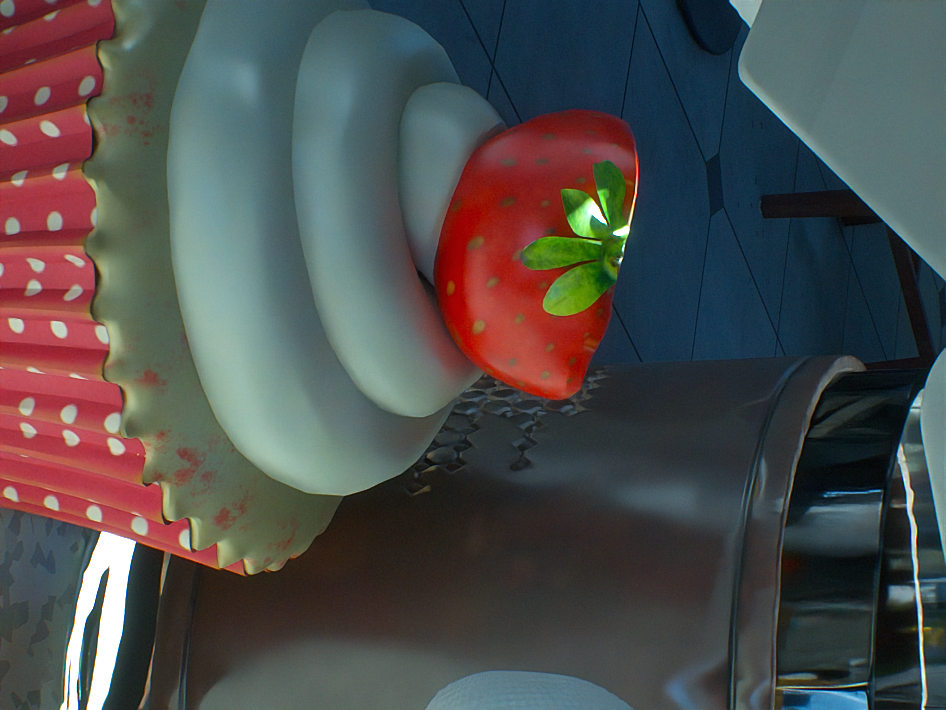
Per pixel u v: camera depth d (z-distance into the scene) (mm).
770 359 301
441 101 249
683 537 272
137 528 251
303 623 282
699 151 3432
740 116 3648
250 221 234
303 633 282
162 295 235
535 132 245
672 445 281
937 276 5127
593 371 304
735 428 281
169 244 235
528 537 278
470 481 285
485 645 274
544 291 240
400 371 244
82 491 248
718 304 3504
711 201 3480
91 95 234
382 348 242
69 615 298
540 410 293
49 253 233
